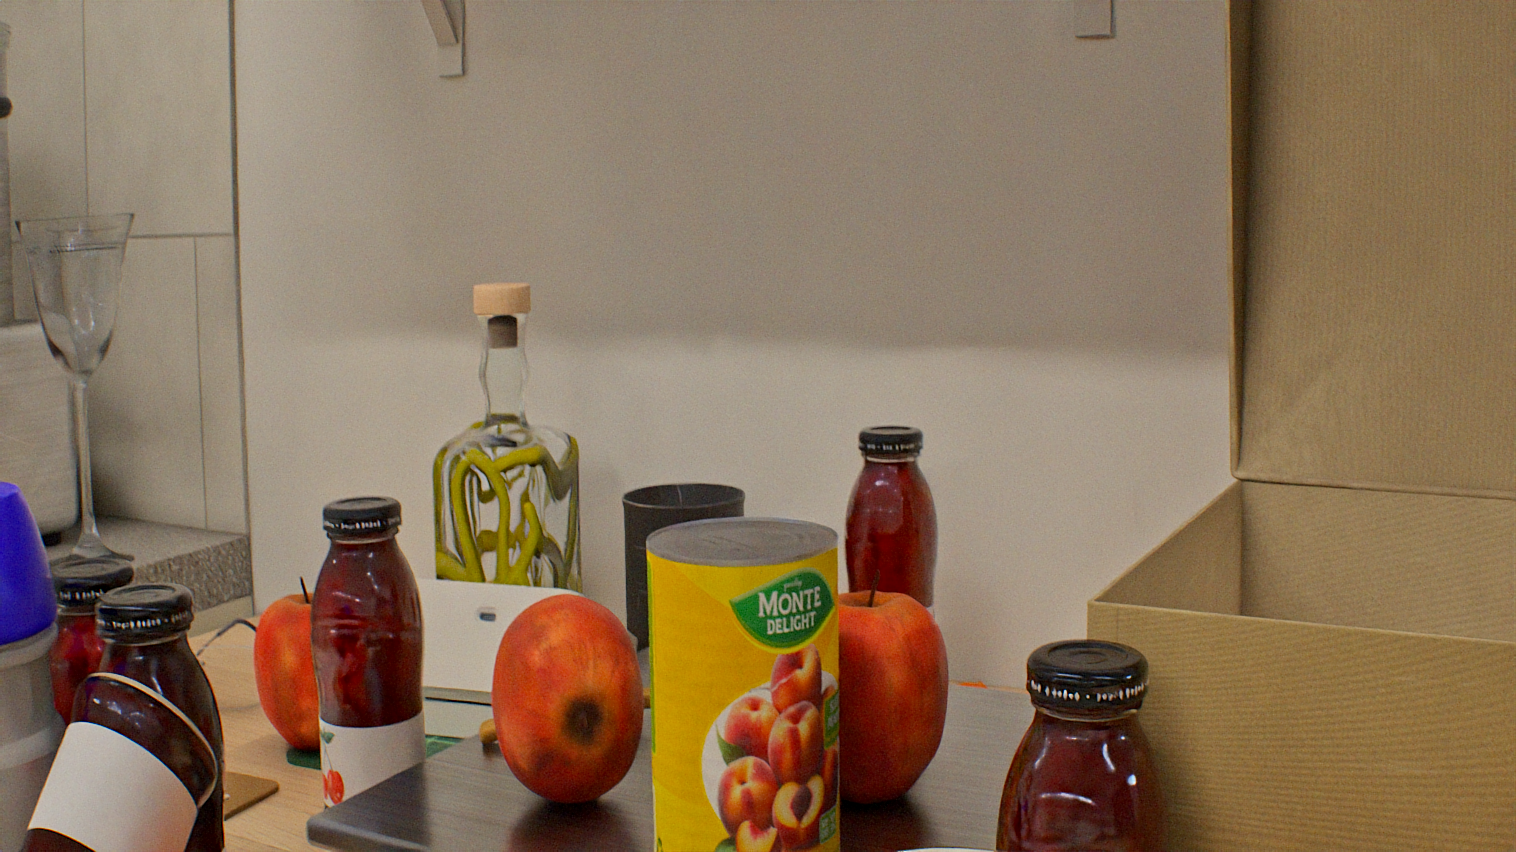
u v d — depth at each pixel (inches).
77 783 20.85
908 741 26.44
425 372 48.87
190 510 54.14
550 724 26.18
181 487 54.26
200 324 53.09
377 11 48.59
